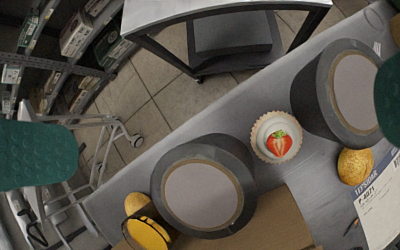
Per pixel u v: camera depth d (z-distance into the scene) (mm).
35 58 548
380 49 155
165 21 362
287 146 161
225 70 908
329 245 214
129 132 1357
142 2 352
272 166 234
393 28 123
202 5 315
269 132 176
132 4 361
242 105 237
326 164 211
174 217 170
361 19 157
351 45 104
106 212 341
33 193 531
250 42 748
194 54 928
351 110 113
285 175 230
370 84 103
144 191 297
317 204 219
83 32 728
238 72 1087
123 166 1417
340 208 207
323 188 215
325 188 214
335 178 208
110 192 325
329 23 848
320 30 883
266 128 183
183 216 166
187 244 200
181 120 1224
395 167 165
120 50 1122
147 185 293
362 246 189
